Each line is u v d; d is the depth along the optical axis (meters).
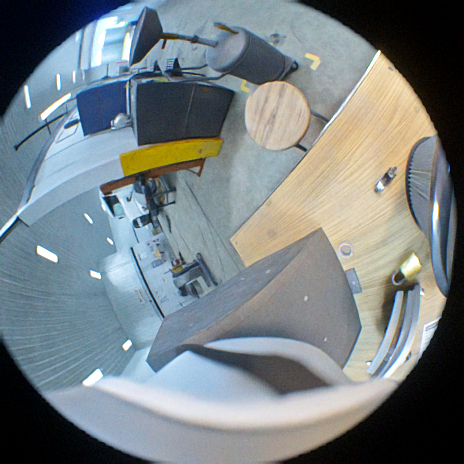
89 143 1.033
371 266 0.126
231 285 0.250
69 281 3.400
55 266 2.788
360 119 0.073
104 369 2.132
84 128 0.913
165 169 1.820
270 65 0.420
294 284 0.136
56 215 3.651
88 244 6.763
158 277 8.193
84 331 2.675
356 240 0.148
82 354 1.759
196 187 2.701
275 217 0.289
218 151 1.719
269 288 0.125
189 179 2.836
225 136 1.500
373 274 0.122
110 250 11.386
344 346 0.108
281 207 0.266
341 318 0.131
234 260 2.524
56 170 0.754
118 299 6.706
